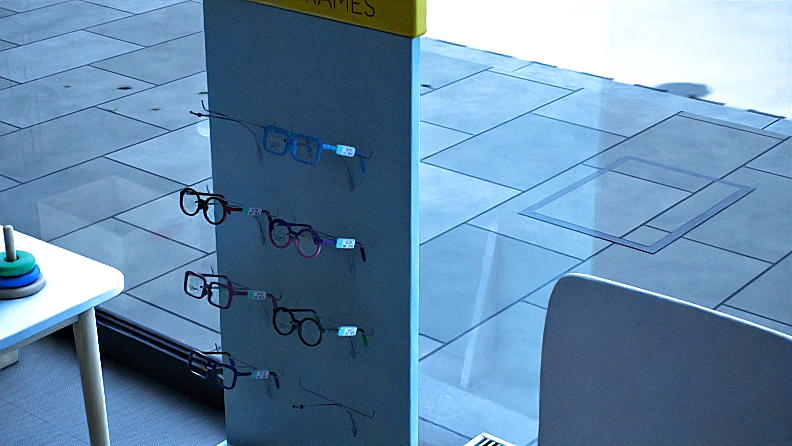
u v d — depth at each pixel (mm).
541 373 1936
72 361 3294
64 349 3347
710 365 1813
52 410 3094
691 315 1823
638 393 1877
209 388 3091
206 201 2286
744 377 1782
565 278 1904
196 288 2364
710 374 1814
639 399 1877
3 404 3117
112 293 2603
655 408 1867
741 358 1783
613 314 1878
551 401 1938
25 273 2567
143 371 3230
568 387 1922
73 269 2670
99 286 2604
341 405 2364
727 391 1800
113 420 3057
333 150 2199
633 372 1876
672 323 1839
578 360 1909
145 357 3208
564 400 1929
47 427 3030
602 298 1883
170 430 3020
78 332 2653
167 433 3009
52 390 3173
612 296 1877
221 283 2330
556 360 1922
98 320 3297
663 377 1854
